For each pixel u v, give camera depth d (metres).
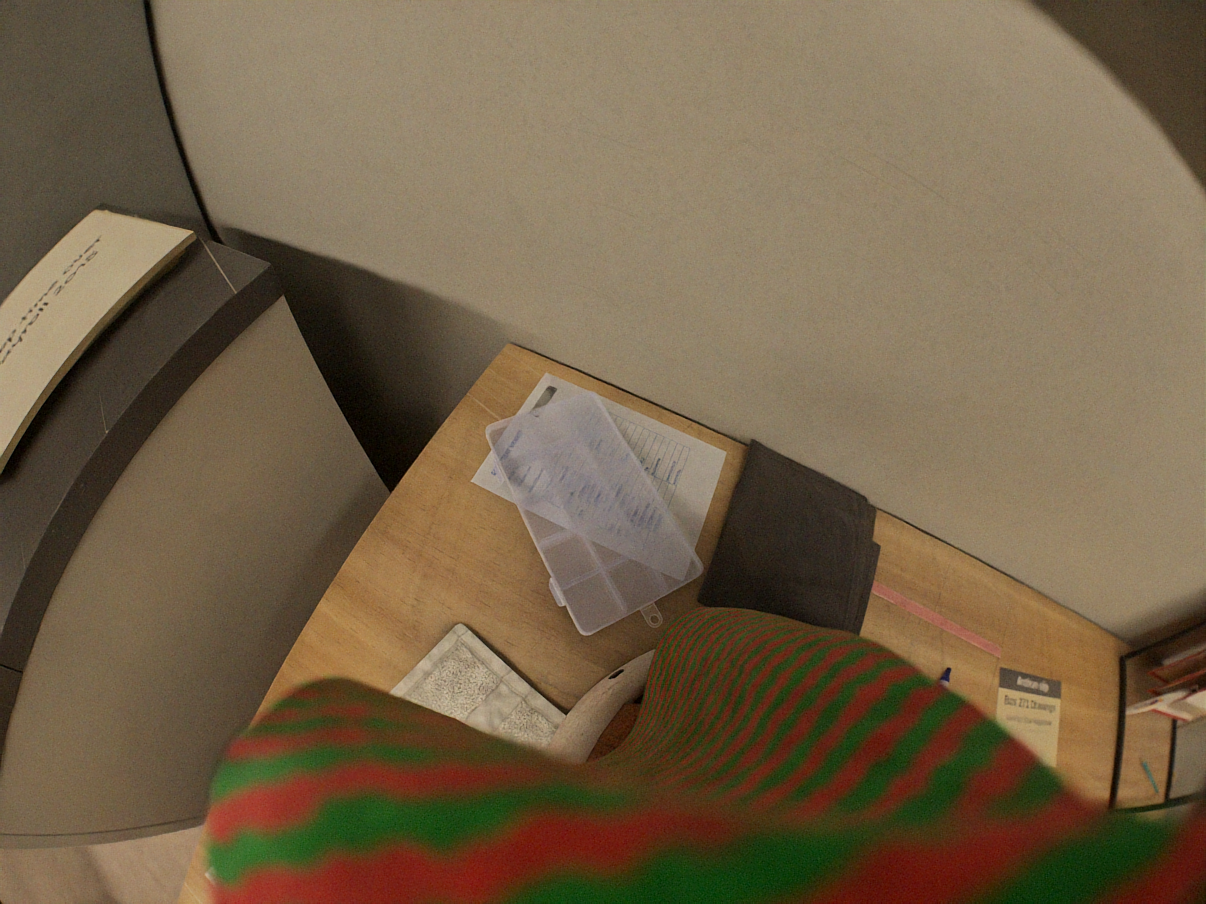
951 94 0.132
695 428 0.389
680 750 0.088
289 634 0.334
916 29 0.115
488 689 0.248
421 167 0.298
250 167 0.351
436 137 0.271
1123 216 0.110
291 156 0.323
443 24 0.193
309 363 0.263
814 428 0.357
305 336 0.625
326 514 0.347
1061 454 0.242
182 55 0.216
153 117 0.263
